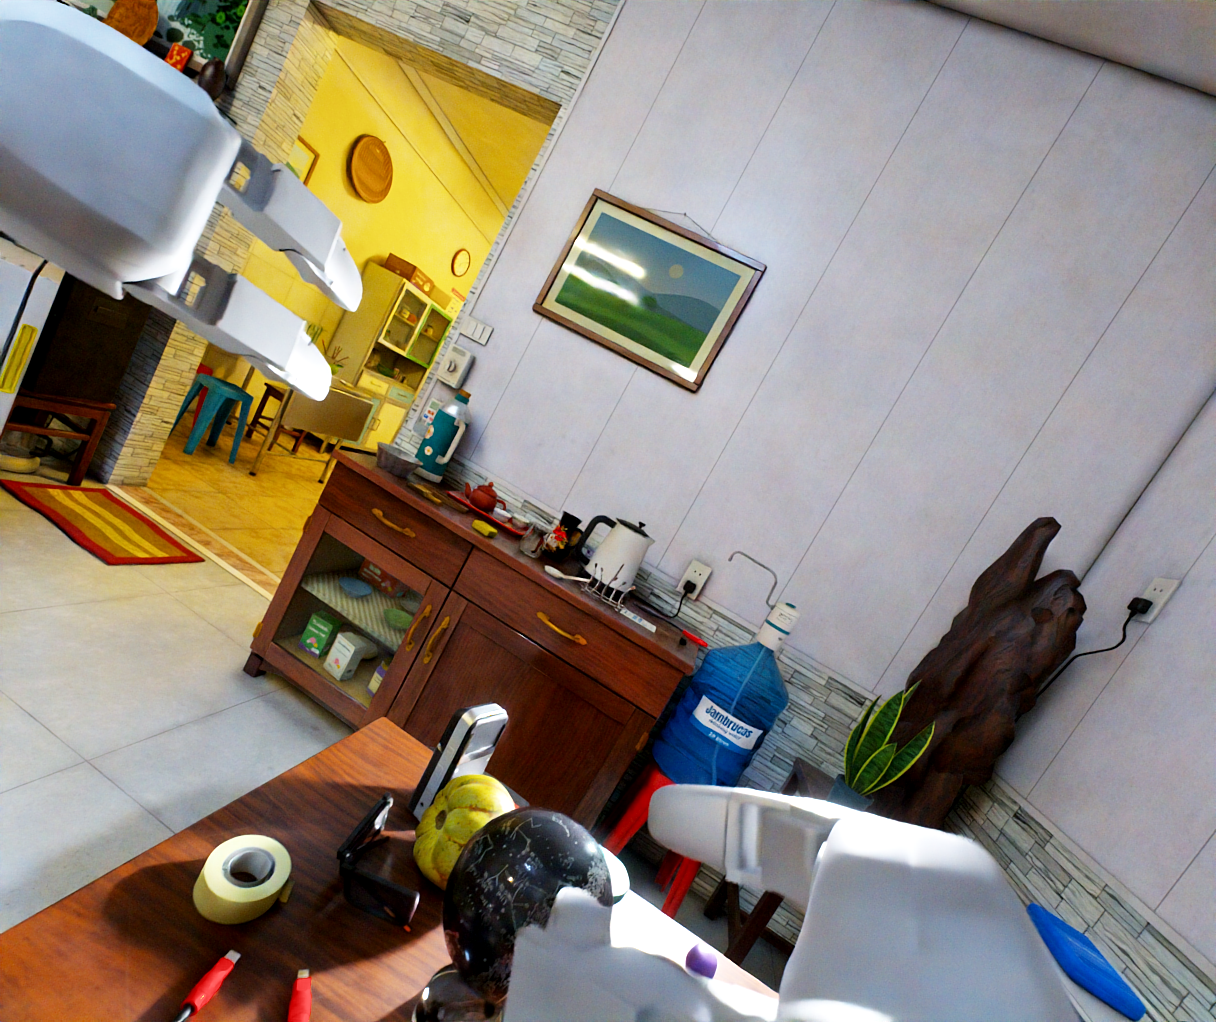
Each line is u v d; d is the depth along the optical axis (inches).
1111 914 40.71
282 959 14.17
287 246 10.00
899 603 67.45
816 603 69.53
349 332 187.60
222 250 90.84
